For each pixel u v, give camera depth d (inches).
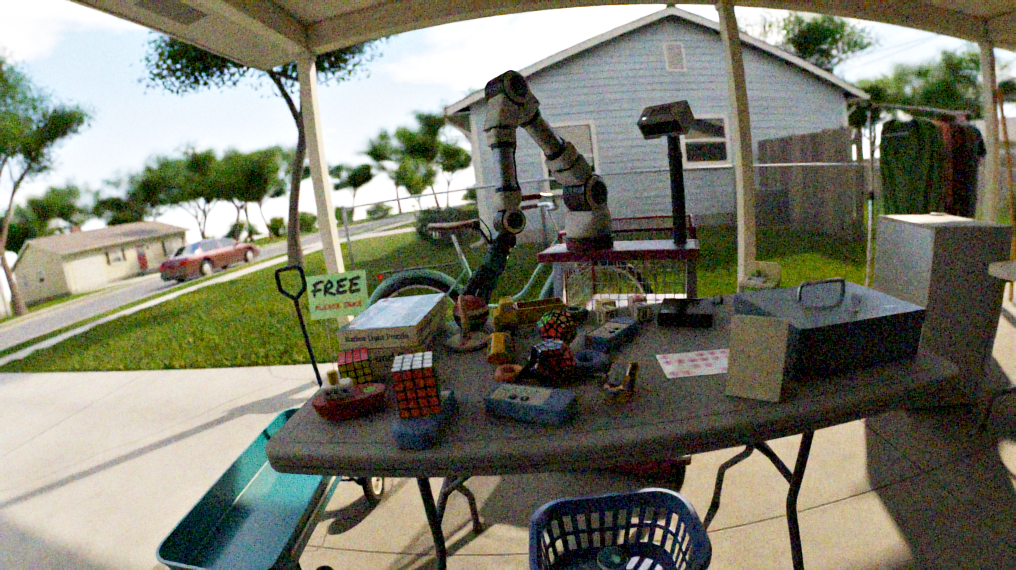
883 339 20.40
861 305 22.40
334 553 46.71
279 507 42.88
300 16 82.73
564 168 47.01
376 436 23.21
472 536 48.75
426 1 85.05
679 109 40.85
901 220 52.77
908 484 37.92
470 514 52.94
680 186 45.85
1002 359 54.29
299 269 54.43
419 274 93.59
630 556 41.51
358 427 24.40
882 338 20.39
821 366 21.24
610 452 19.94
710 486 50.04
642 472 53.11
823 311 22.70
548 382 25.52
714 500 45.68
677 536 38.51
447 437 22.45
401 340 32.94
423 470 21.10
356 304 104.78
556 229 89.10
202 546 35.66
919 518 32.45
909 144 72.63
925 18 70.04
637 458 19.94
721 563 37.47
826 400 19.01
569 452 20.11
